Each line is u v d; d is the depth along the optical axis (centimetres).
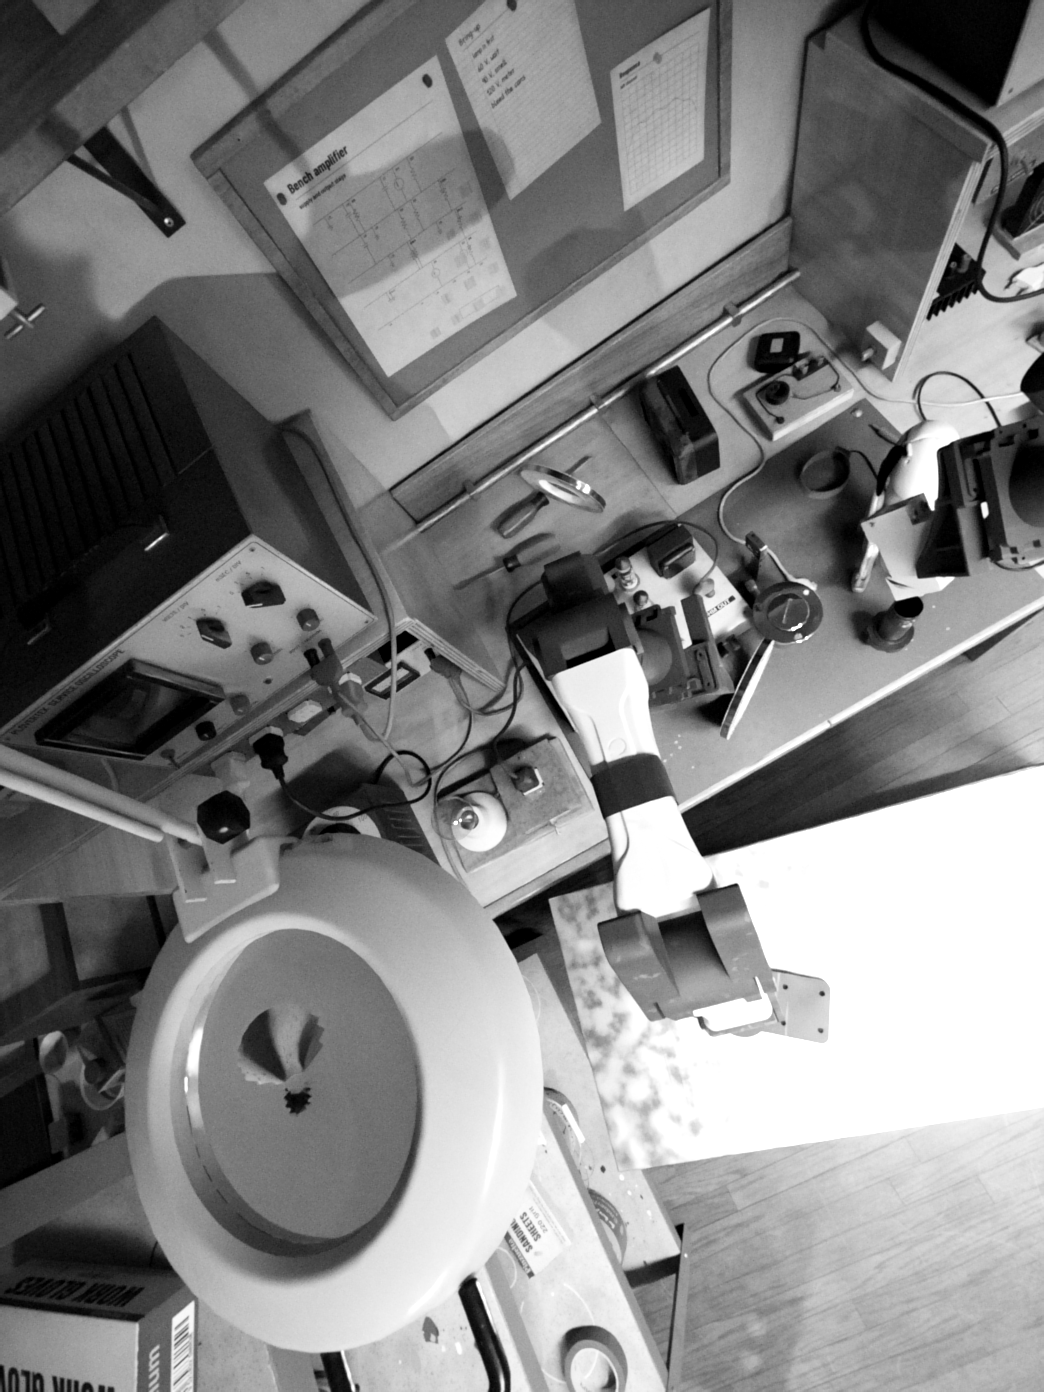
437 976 25.6
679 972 41.0
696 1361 141.1
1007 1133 134.1
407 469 100.3
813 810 161.0
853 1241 137.7
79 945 104.8
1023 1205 130.5
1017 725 151.4
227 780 72.8
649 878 38.5
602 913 81.2
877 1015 69.4
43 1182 45.2
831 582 85.9
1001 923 67.9
